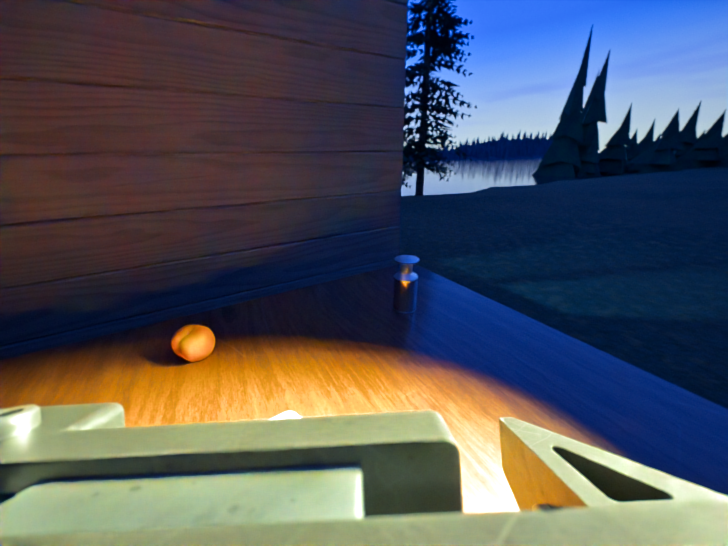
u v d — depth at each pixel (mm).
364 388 549
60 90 688
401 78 1114
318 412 500
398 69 1096
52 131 704
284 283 1160
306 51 921
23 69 650
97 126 740
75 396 547
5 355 799
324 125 1027
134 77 744
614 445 431
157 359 644
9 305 769
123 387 566
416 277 784
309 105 979
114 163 780
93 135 742
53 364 636
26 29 634
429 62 12423
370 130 1121
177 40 761
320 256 1197
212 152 886
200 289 1001
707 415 477
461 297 895
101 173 773
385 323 764
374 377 576
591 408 495
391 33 1037
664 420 470
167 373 601
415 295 800
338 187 1134
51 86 679
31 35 640
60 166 730
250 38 837
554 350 643
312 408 508
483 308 827
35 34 642
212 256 987
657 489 53
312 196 1093
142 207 843
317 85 971
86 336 879
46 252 771
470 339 689
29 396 549
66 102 699
